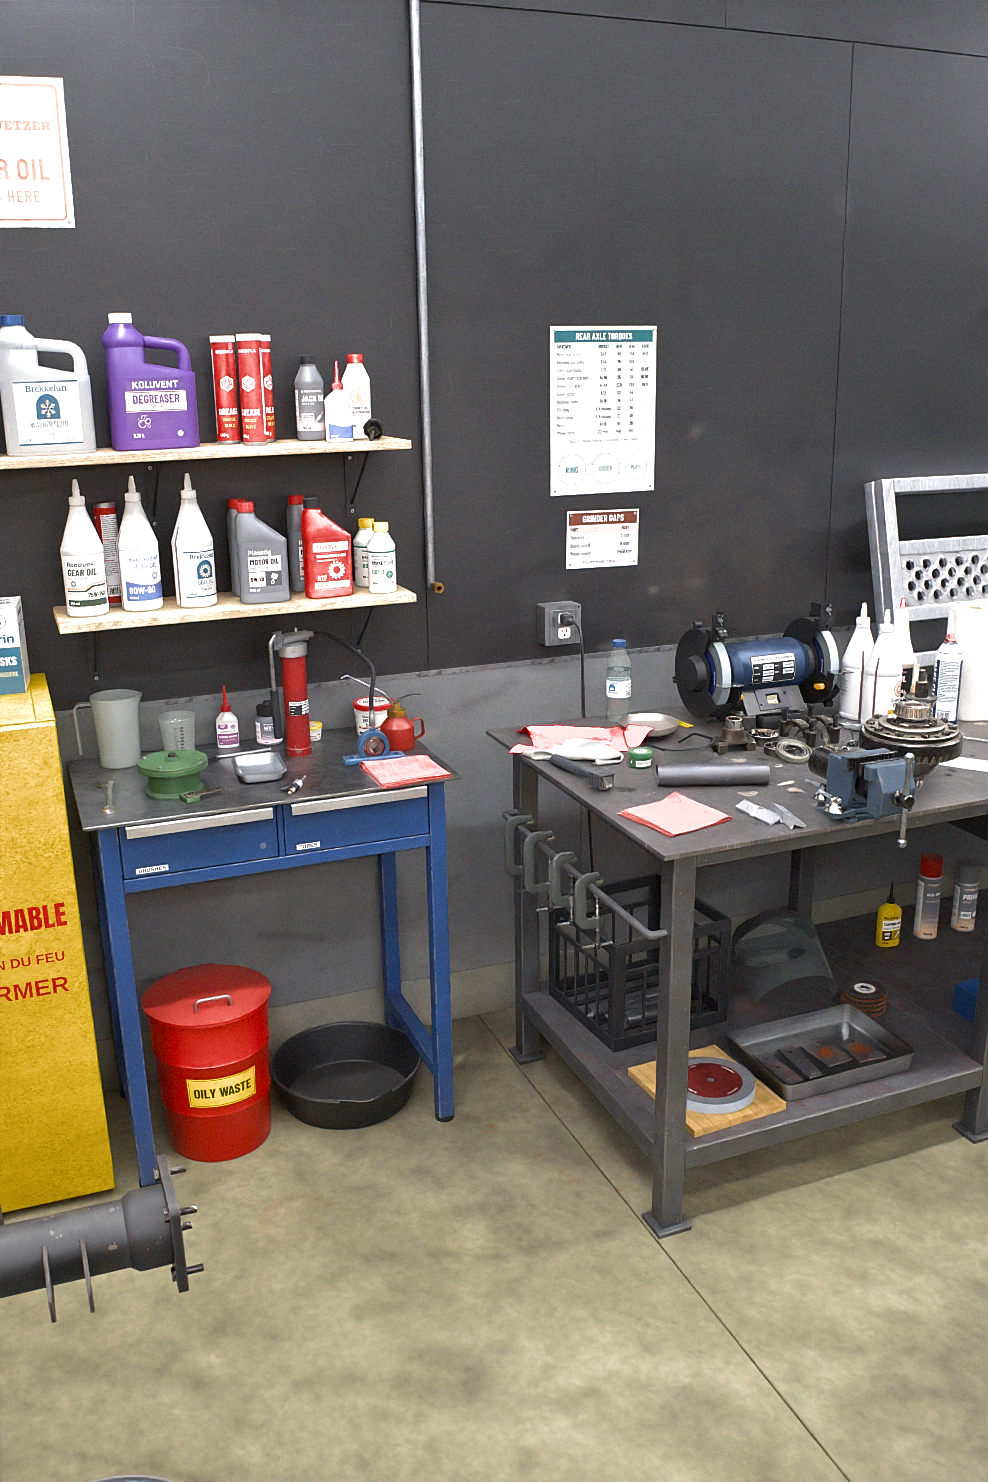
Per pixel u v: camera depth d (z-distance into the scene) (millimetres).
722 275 3271
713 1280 2546
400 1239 2686
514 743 3062
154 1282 2563
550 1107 3166
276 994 3359
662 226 3174
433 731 3321
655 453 3339
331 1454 2143
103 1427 2201
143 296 2775
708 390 3346
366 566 3029
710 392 3350
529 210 3039
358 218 2899
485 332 3082
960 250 3516
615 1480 2082
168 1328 2437
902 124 3343
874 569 3495
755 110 3180
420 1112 3146
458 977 3553
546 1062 3362
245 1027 2881
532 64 2946
